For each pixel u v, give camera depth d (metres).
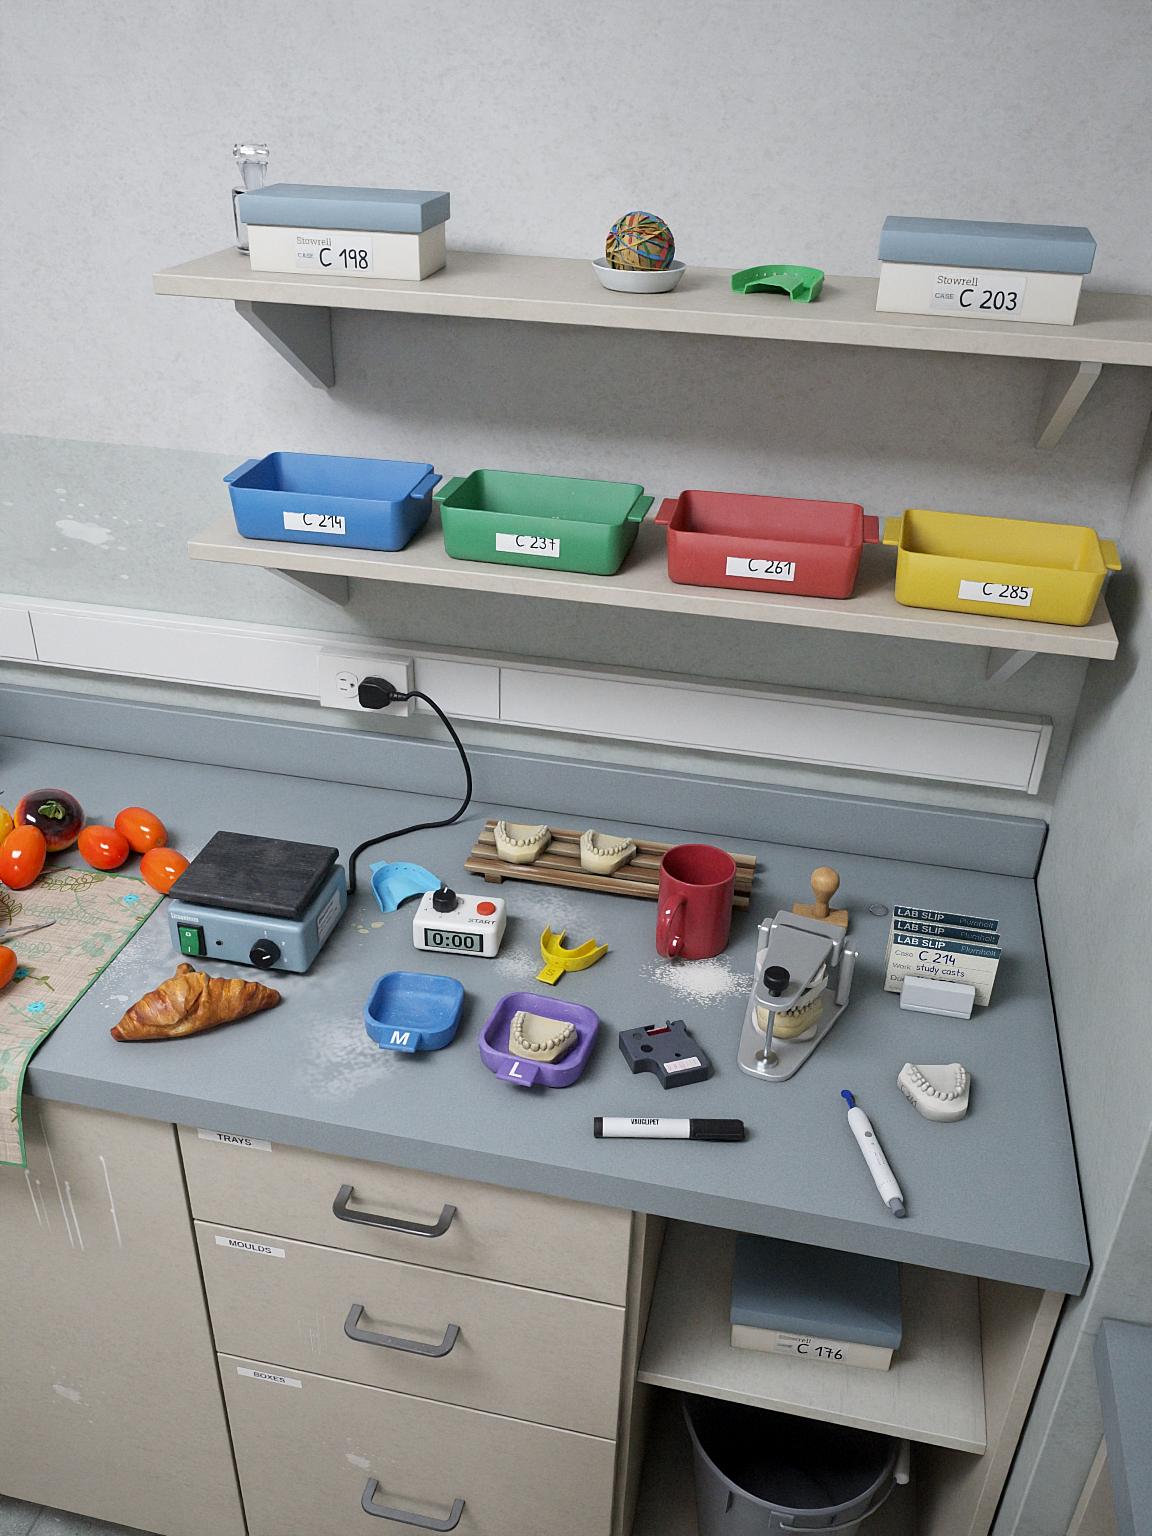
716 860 1.425
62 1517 1.768
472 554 1.301
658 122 1.261
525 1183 1.172
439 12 1.255
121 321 1.479
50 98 1.374
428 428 1.462
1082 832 1.346
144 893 1.482
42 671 1.746
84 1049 1.263
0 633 1.693
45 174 1.415
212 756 1.729
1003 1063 1.279
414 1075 1.244
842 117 1.225
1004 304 1.107
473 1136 1.179
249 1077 1.236
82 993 1.331
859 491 1.393
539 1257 1.236
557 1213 1.201
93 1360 1.489
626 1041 1.265
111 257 1.445
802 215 1.273
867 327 1.094
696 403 1.385
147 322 1.473
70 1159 1.317
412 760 1.663
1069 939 1.340
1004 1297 1.311
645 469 1.432
